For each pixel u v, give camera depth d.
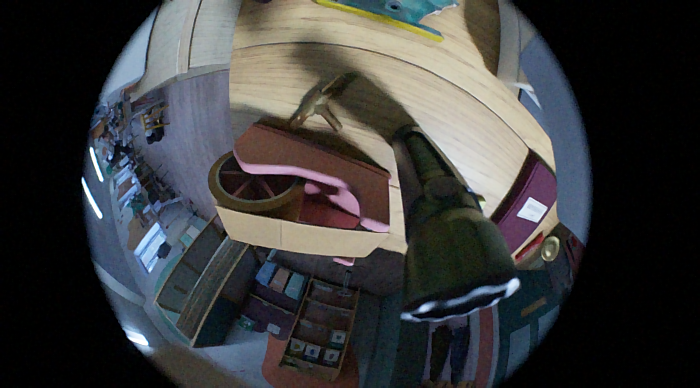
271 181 0.134
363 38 0.088
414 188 0.060
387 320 1.862
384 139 0.141
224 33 0.098
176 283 1.135
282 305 2.077
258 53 0.108
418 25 0.062
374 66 0.103
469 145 0.116
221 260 1.554
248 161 0.104
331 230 0.107
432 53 0.080
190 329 0.689
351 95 0.124
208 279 1.334
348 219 0.187
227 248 1.755
